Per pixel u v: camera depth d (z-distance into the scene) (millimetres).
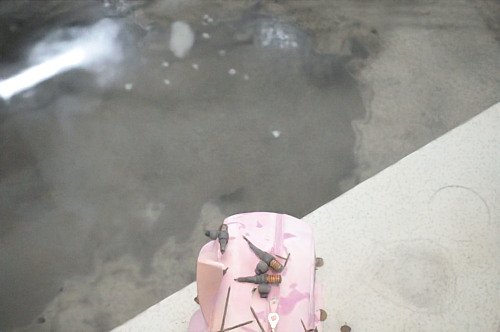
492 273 1057
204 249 759
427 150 1164
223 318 685
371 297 1035
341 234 1085
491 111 1205
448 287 1045
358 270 1056
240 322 683
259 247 724
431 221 1099
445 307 1029
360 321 1016
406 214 1104
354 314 1021
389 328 1012
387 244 1078
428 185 1131
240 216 784
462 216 1104
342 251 1071
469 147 1168
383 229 1090
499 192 1127
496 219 1102
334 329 1010
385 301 1032
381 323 1015
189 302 1026
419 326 1014
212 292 660
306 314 695
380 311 1024
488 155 1161
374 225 1093
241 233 743
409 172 1142
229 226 758
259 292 689
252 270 708
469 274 1055
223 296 700
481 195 1123
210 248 750
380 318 1019
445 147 1167
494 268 1061
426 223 1097
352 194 1120
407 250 1073
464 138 1177
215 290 662
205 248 759
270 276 694
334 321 1016
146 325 1008
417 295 1037
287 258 703
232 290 700
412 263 1063
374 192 1123
